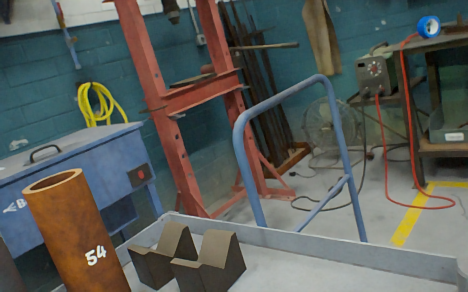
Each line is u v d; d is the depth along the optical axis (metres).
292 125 3.577
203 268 0.454
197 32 2.807
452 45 1.887
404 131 2.932
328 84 1.286
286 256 0.524
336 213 2.244
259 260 0.532
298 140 3.599
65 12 2.100
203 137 2.842
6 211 1.288
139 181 1.669
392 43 2.750
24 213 1.330
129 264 0.624
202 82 2.244
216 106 2.958
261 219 0.981
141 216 2.414
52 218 0.434
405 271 0.425
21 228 1.321
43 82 2.000
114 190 1.591
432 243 1.745
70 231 0.442
